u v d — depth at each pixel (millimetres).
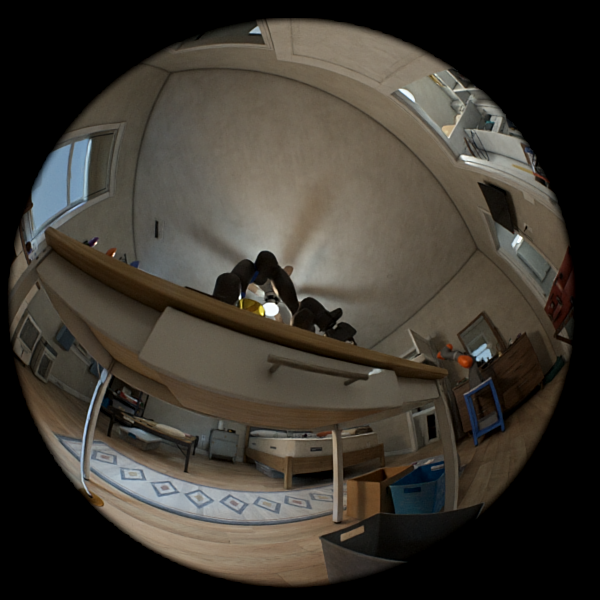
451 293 2361
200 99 763
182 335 183
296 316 750
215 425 2660
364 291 2762
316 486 1093
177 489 475
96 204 864
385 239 2083
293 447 1412
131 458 552
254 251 2318
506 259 988
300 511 524
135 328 173
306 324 732
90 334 317
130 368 520
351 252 2275
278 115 1074
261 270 886
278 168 1542
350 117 1031
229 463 1972
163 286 194
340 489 513
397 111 623
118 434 888
